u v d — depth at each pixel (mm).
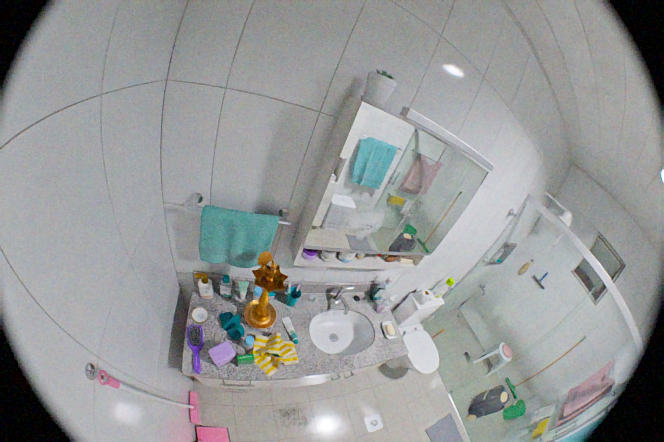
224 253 750
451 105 681
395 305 1666
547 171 1188
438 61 566
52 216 117
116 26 130
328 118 629
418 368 1267
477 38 512
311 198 736
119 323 300
